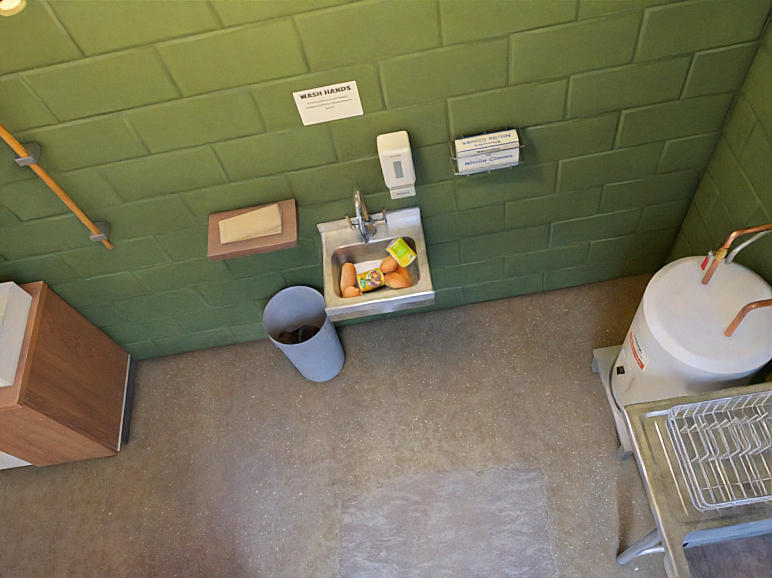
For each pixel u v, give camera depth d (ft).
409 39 5.957
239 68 6.015
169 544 9.275
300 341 9.584
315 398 10.146
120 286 8.955
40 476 10.129
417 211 8.170
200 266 8.760
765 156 6.726
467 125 7.017
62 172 6.924
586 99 6.883
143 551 9.276
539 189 8.151
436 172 7.636
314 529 9.092
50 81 5.882
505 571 8.448
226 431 10.073
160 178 7.171
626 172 8.053
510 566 8.471
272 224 7.475
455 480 9.164
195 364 10.789
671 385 7.101
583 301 10.346
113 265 8.499
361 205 7.691
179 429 10.208
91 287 8.891
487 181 7.894
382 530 8.950
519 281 10.138
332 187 7.651
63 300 9.044
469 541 8.709
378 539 8.895
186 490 9.664
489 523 8.792
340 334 10.684
